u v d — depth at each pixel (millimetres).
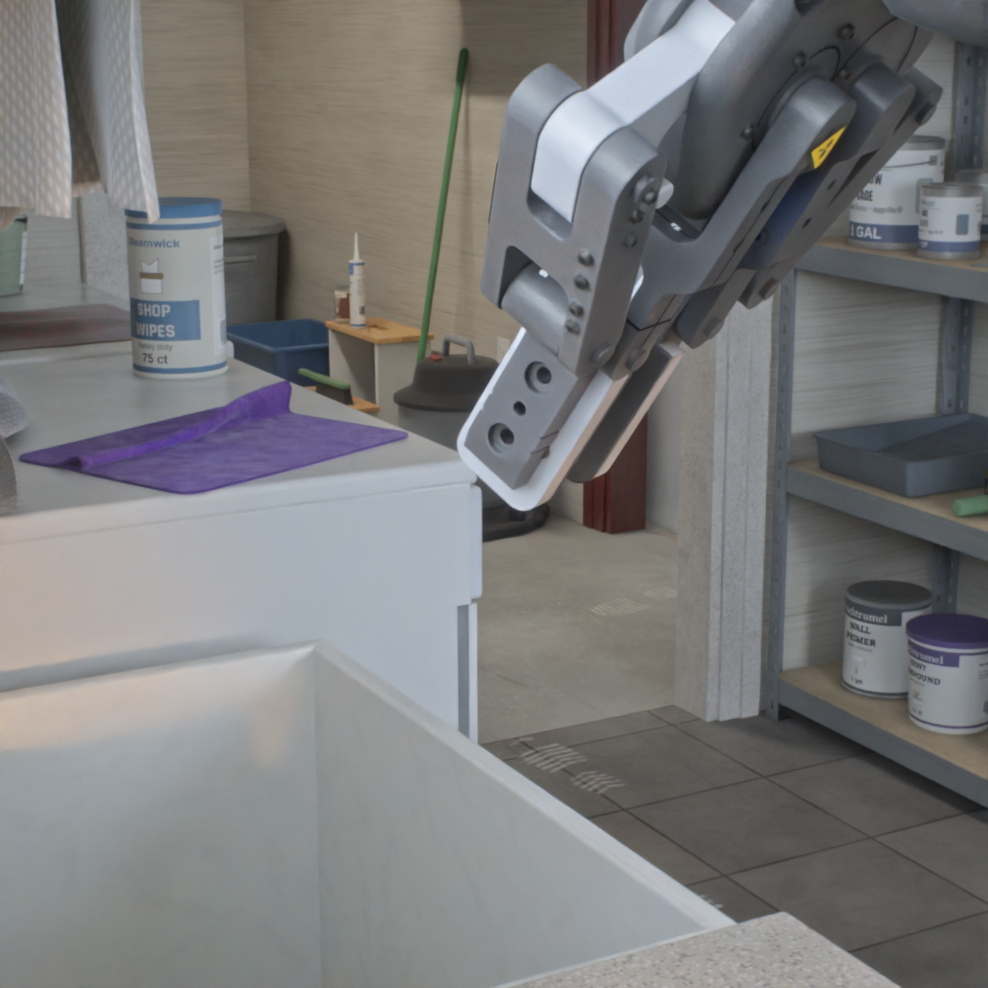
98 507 1526
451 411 5059
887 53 343
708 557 3687
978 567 3871
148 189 994
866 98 337
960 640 3405
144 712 1489
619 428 385
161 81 6918
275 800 1563
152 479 1600
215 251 2053
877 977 911
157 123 6943
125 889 1513
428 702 1716
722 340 3583
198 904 1548
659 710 3824
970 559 3890
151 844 1516
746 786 3443
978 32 297
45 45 975
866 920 2929
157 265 2027
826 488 3538
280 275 7001
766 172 322
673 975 913
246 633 1612
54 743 1457
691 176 321
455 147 5665
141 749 1494
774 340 3643
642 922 1133
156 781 1506
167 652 1580
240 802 1547
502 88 5371
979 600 3880
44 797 1463
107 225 2940
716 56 297
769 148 321
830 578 3840
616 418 385
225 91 7043
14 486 1502
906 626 3485
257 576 1606
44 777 1459
